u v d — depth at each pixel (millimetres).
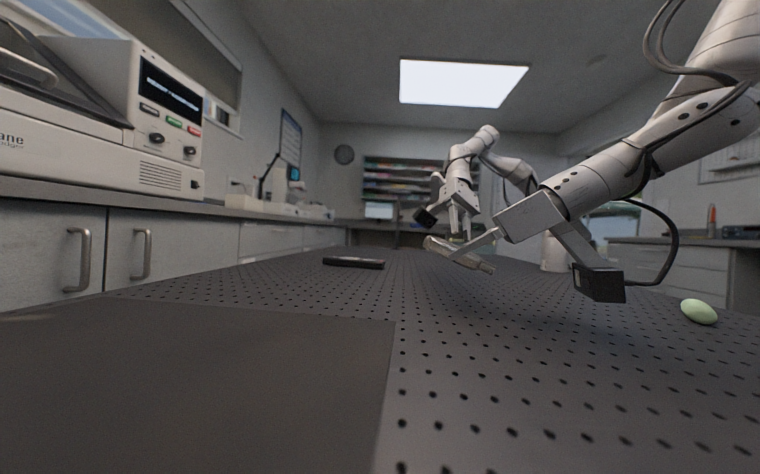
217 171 1334
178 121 622
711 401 166
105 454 102
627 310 382
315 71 1976
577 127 2577
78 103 425
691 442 130
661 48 287
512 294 446
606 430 135
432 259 961
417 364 192
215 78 1302
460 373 183
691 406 160
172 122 606
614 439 129
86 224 403
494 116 2550
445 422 134
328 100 2416
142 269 495
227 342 203
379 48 1686
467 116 2582
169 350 186
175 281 403
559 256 784
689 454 122
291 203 1627
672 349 246
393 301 359
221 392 144
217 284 399
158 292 339
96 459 100
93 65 515
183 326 229
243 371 165
